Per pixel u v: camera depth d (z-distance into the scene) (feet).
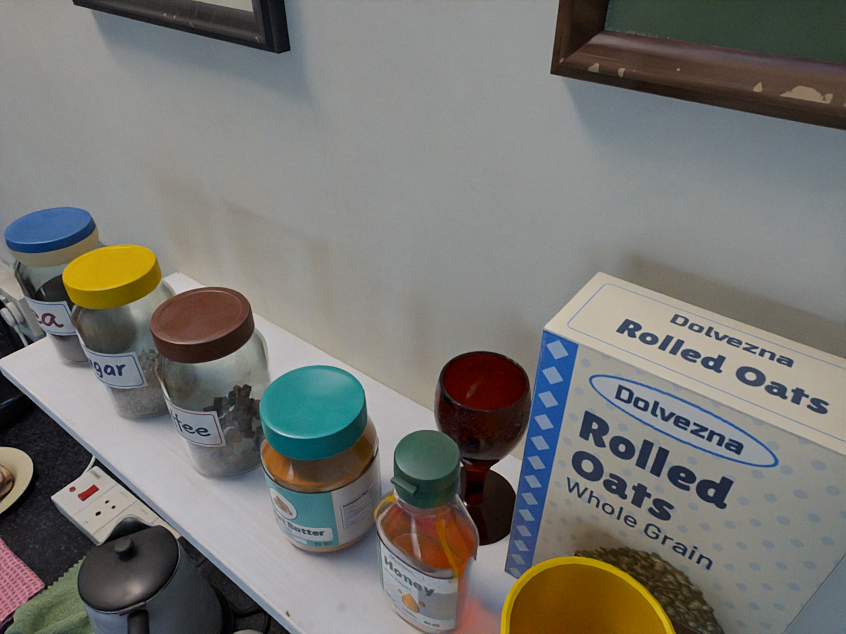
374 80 1.227
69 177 2.452
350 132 1.342
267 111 1.481
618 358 0.833
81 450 3.843
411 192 1.319
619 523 0.993
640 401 0.843
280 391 1.217
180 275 2.221
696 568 0.936
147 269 1.466
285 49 1.318
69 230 1.630
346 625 1.211
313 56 1.297
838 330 0.916
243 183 1.701
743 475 0.797
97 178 2.290
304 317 1.858
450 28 1.063
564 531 1.097
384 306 1.582
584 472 0.985
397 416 1.666
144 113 1.843
